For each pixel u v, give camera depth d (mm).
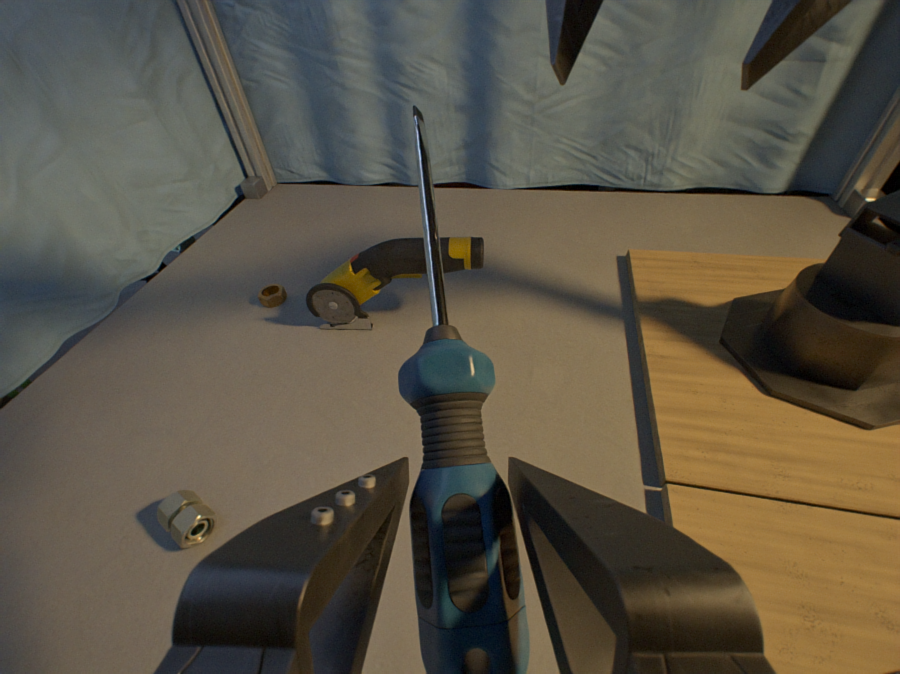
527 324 582
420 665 321
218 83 821
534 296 624
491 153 840
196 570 67
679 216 752
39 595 378
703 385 466
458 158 889
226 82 812
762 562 338
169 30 743
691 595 62
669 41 672
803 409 434
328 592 73
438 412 130
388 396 510
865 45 626
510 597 114
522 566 365
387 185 2592
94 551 403
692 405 448
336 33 753
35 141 569
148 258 743
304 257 751
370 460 450
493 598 110
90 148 645
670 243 694
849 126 700
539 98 761
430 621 114
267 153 953
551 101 763
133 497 440
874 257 402
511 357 540
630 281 622
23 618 366
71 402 544
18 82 540
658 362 494
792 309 450
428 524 118
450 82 790
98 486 453
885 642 296
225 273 734
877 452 396
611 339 549
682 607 61
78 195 627
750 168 776
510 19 684
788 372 458
